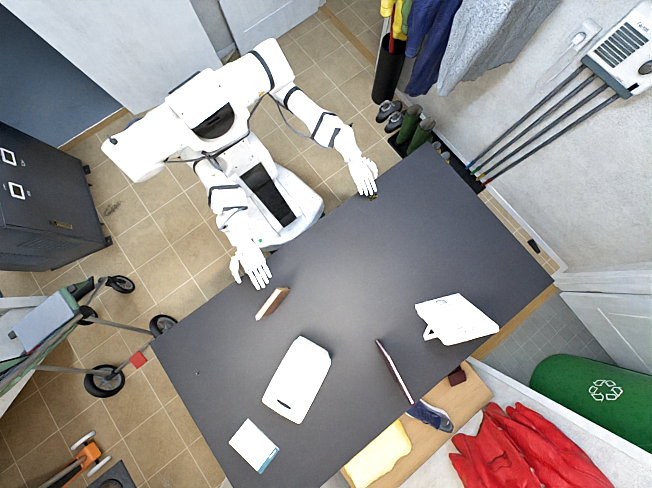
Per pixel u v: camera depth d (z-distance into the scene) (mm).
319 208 1548
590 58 966
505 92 1384
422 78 1230
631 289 1368
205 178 760
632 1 854
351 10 2277
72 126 2054
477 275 1022
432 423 1154
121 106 2089
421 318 990
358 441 909
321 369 830
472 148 1821
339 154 2009
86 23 1439
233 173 878
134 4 1458
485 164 1751
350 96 2109
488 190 1941
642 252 1327
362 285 1014
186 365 957
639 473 703
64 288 1344
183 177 1971
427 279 1019
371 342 973
